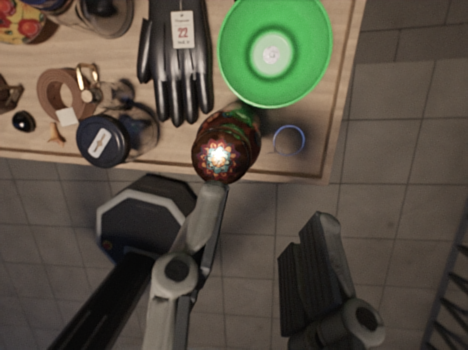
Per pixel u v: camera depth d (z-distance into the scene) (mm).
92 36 406
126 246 1197
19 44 388
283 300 134
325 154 406
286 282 136
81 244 1574
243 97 285
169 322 75
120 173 1365
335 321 95
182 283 83
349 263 1373
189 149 450
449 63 1005
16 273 1742
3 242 1657
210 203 111
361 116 1113
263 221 1352
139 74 391
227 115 262
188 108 402
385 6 969
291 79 304
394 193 1210
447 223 1227
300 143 421
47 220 1545
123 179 1376
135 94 429
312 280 111
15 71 442
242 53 303
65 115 422
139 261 1139
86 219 1502
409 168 1161
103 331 816
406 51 1009
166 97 402
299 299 123
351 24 338
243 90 299
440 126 1086
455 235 1239
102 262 1603
